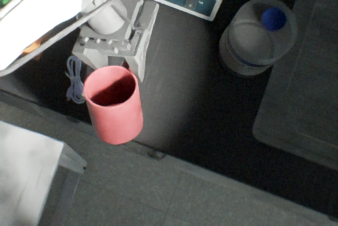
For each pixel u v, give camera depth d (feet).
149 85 3.905
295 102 4.549
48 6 2.506
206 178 6.115
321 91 4.576
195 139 3.839
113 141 3.298
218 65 3.953
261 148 3.842
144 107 3.872
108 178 6.637
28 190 3.647
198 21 4.014
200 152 3.822
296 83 4.582
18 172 3.668
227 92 3.915
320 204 3.778
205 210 6.601
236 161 3.818
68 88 3.848
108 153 6.698
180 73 3.931
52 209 6.540
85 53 3.162
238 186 5.545
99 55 3.265
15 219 3.606
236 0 4.058
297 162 3.831
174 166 6.093
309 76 4.598
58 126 6.743
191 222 6.567
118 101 3.472
